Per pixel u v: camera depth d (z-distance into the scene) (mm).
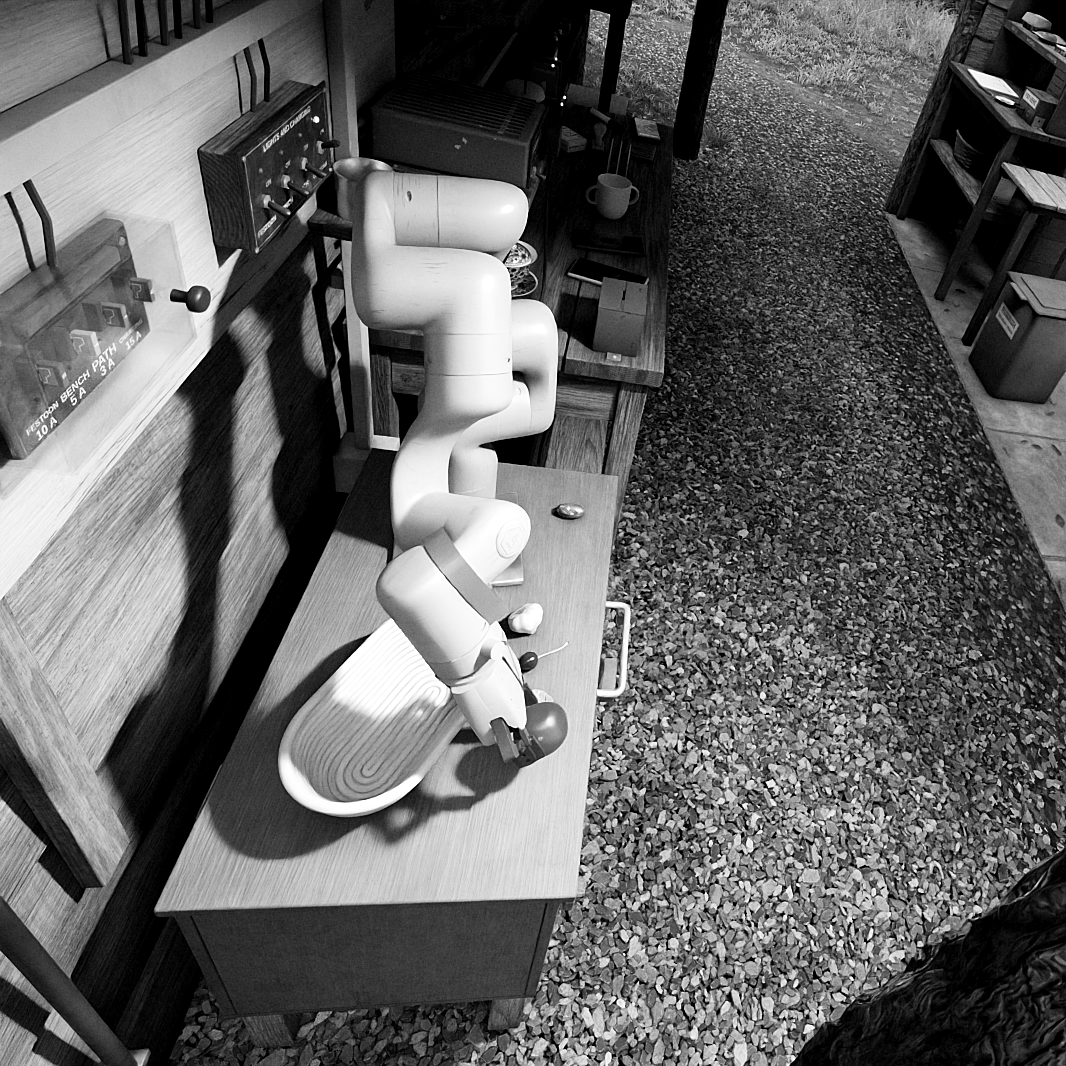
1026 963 332
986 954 376
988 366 3200
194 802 1002
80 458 587
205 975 905
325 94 847
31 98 483
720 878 1483
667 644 1846
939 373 3210
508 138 1086
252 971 916
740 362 2862
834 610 2073
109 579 741
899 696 1923
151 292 581
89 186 548
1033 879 386
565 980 1295
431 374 762
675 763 1626
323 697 877
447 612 739
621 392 1387
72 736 665
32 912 702
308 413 1201
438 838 874
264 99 762
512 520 791
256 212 730
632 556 2022
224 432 928
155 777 881
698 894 1452
